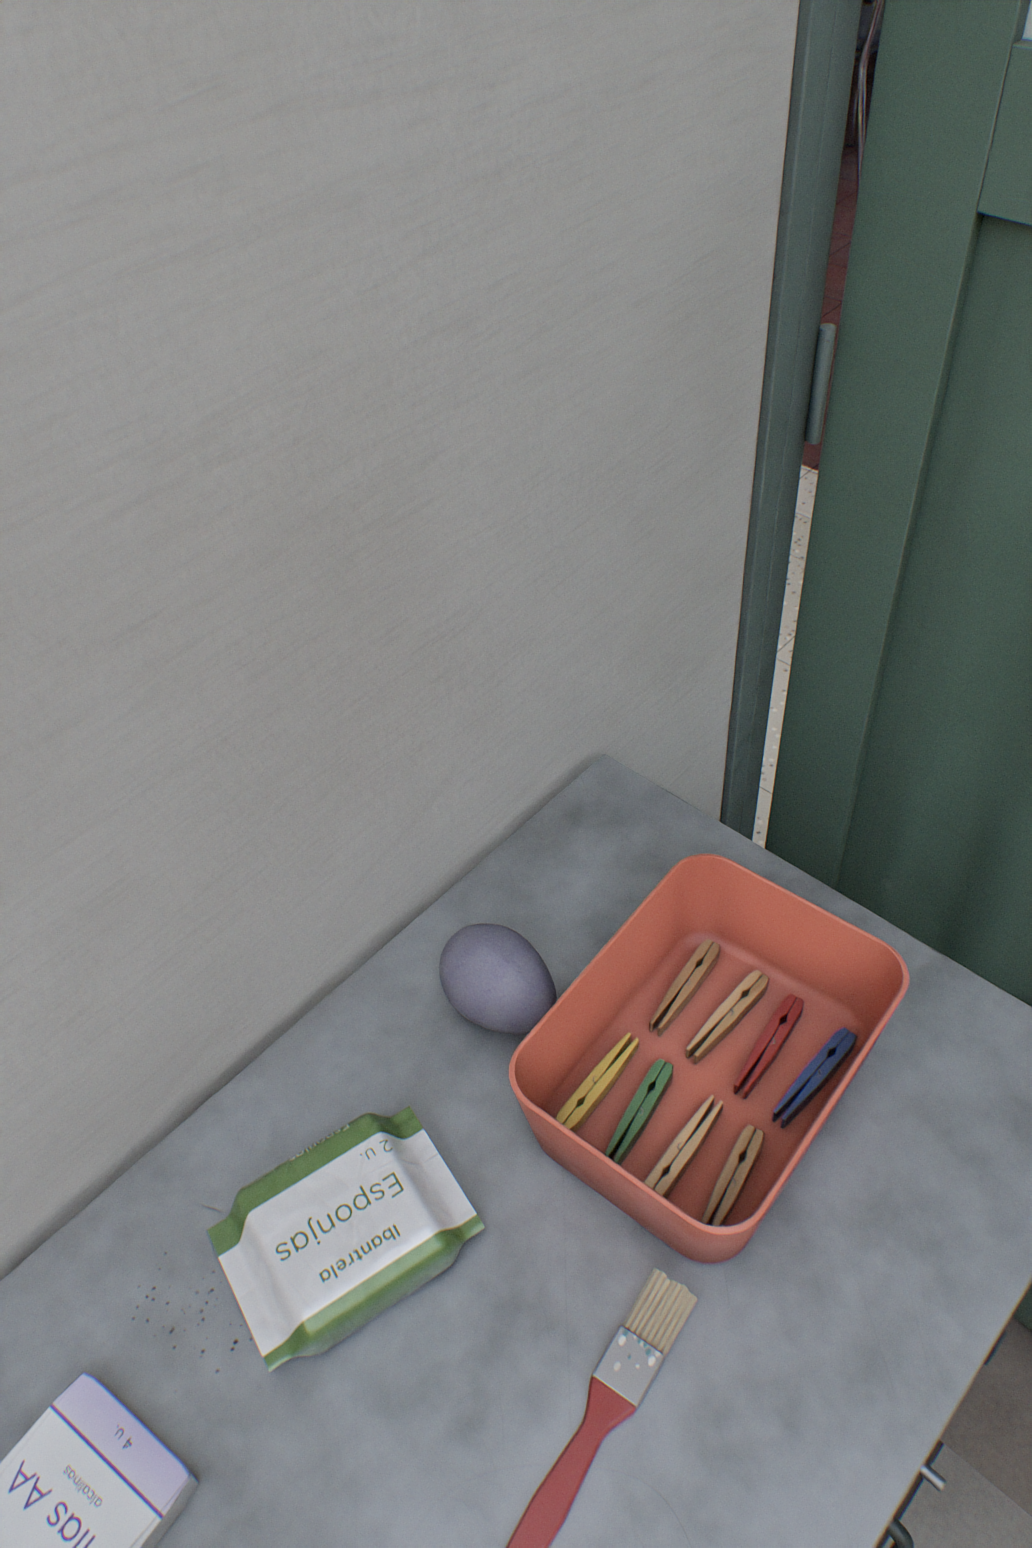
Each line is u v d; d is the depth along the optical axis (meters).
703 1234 0.545
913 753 0.997
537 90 0.536
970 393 0.783
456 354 0.576
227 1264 0.596
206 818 0.595
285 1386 0.568
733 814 1.143
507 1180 0.634
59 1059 0.595
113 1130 0.656
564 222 0.590
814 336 0.821
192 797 0.580
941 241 0.728
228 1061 0.709
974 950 1.076
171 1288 0.605
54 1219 0.653
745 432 0.830
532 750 0.811
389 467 0.577
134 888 0.579
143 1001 0.624
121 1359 0.582
